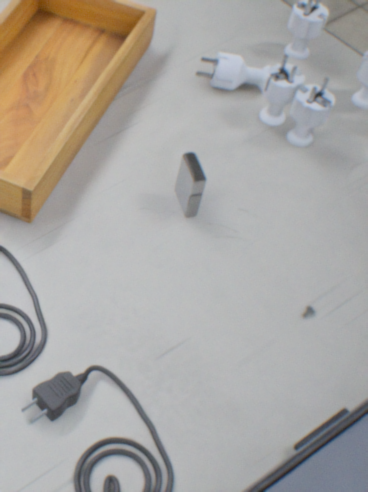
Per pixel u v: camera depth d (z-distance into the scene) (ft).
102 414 2.395
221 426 2.373
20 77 3.172
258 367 2.484
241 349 2.520
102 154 2.989
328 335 2.548
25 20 3.342
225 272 2.686
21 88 3.136
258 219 2.813
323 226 2.796
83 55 3.246
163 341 2.536
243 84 3.201
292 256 2.723
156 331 2.557
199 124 3.076
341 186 2.899
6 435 2.358
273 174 2.932
